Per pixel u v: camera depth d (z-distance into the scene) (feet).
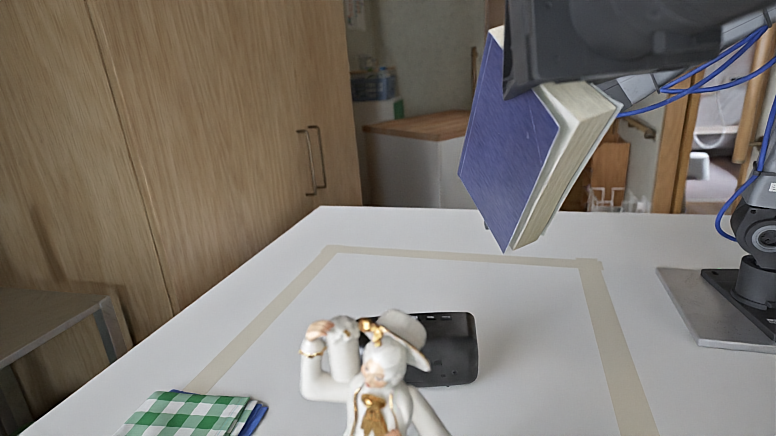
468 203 7.857
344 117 5.664
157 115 2.714
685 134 7.848
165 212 2.791
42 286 3.206
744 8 0.546
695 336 1.960
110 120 2.545
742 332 1.945
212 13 3.182
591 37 0.749
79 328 3.263
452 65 12.119
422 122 8.415
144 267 2.879
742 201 2.100
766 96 4.878
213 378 1.968
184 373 2.019
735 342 1.888
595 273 2.600
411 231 3.440
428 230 3.433
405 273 2.777
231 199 3.433
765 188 1.903
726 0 0.538
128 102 2.513
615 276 2.552
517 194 1.244
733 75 15.425
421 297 2.486
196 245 3.068
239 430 1.648
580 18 0.744
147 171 2.649
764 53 4.600
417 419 0.871
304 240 3.431
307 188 4.692
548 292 2.438
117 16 2.440
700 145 15.311
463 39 11.822
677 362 1.851
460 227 3.442
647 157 8.993
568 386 1.762
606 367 1.849
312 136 4.779
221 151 3.304
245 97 3.582
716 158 15.906
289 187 4.314
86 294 2.849
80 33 2.398
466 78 12.138
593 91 1.019
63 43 2.448
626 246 2.910
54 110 2.626
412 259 2.962
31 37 2.490
